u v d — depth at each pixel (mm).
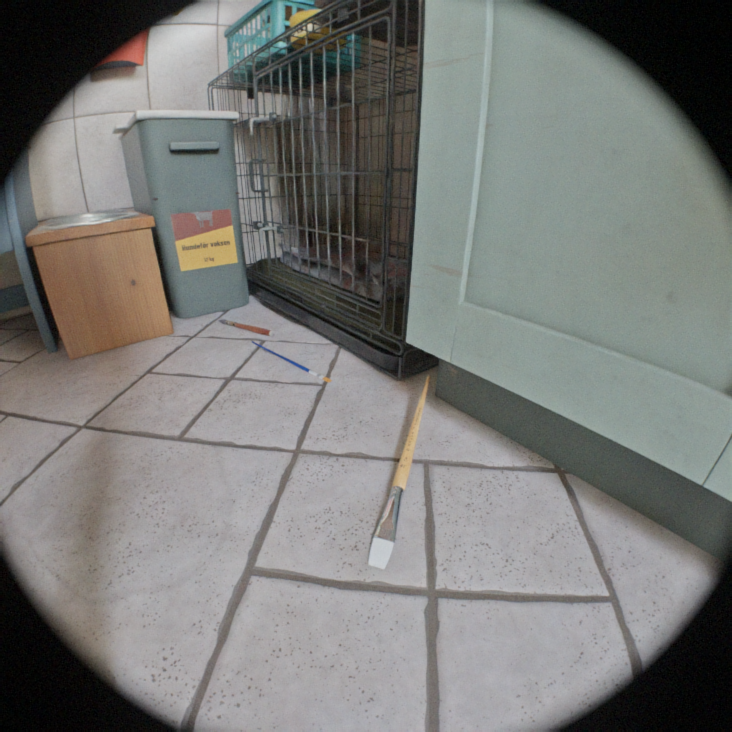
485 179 301
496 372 346
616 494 353
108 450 415
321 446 433
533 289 299
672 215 204
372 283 756
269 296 845
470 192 308
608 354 259
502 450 431
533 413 409
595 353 266
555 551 307
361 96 1123
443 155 316
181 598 264
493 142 283
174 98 881
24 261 561
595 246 249
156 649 227
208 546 309
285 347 682
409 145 1044
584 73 211
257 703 202
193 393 533
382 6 434
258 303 916
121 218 609
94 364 612
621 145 212
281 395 533
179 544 309
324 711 201
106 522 323
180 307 794
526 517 342
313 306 762
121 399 514
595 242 248
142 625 241
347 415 490
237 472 393
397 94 1011
